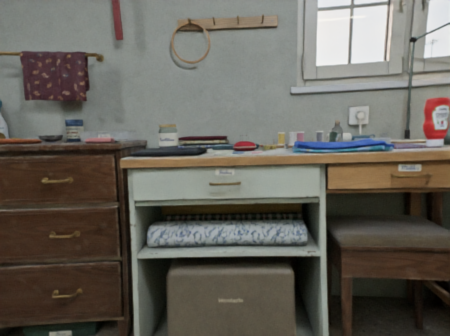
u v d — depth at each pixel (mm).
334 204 1819
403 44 1771
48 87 1721
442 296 1538
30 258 1513
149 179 1202
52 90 1722
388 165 1165
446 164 1158
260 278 1282
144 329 1344
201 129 1802
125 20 1758
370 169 1168
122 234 1502
